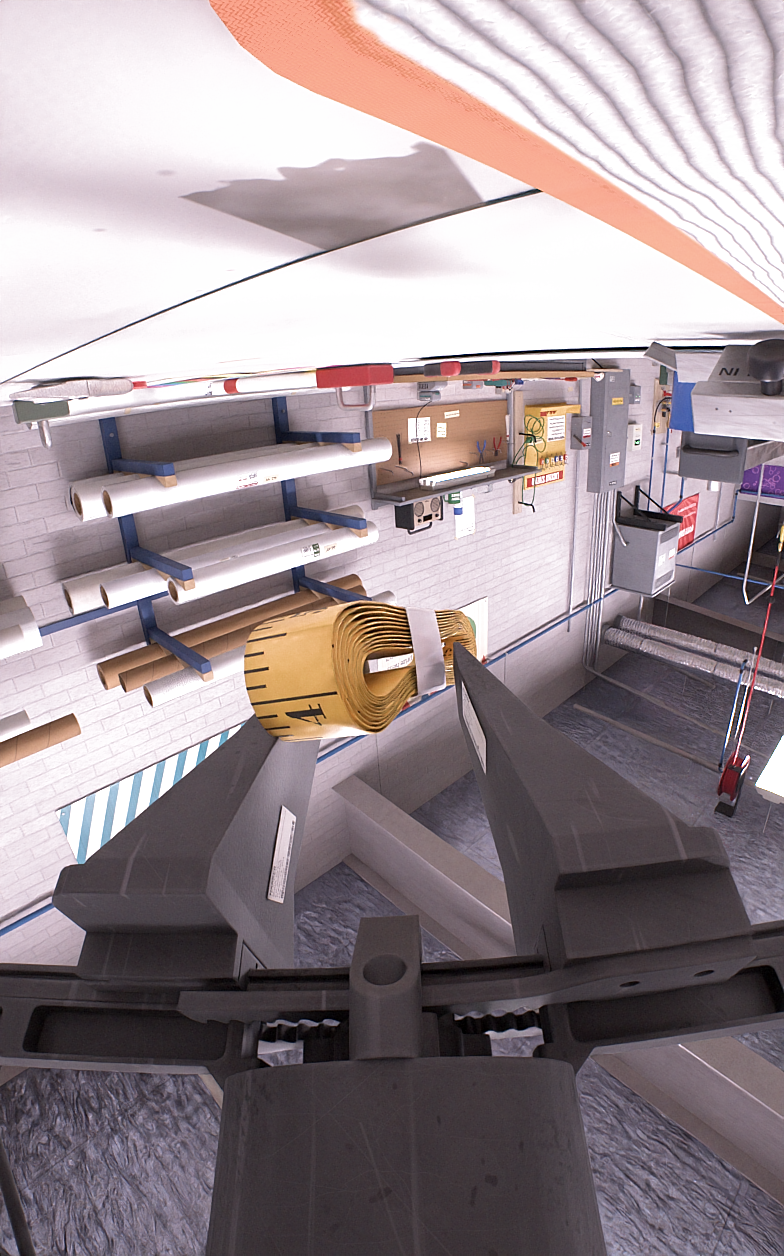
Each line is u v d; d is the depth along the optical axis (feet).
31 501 7.350
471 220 0.281
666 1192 7.682
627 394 17.156
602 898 0.277
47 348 0.670
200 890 0.273
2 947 8.467
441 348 1.591
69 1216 7.372
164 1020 0.314
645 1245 7.128
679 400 2.329
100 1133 8.395
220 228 0.270
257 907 0.350
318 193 0.226
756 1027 0.289
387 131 0.173
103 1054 0.300
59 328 0.526
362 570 12.067
